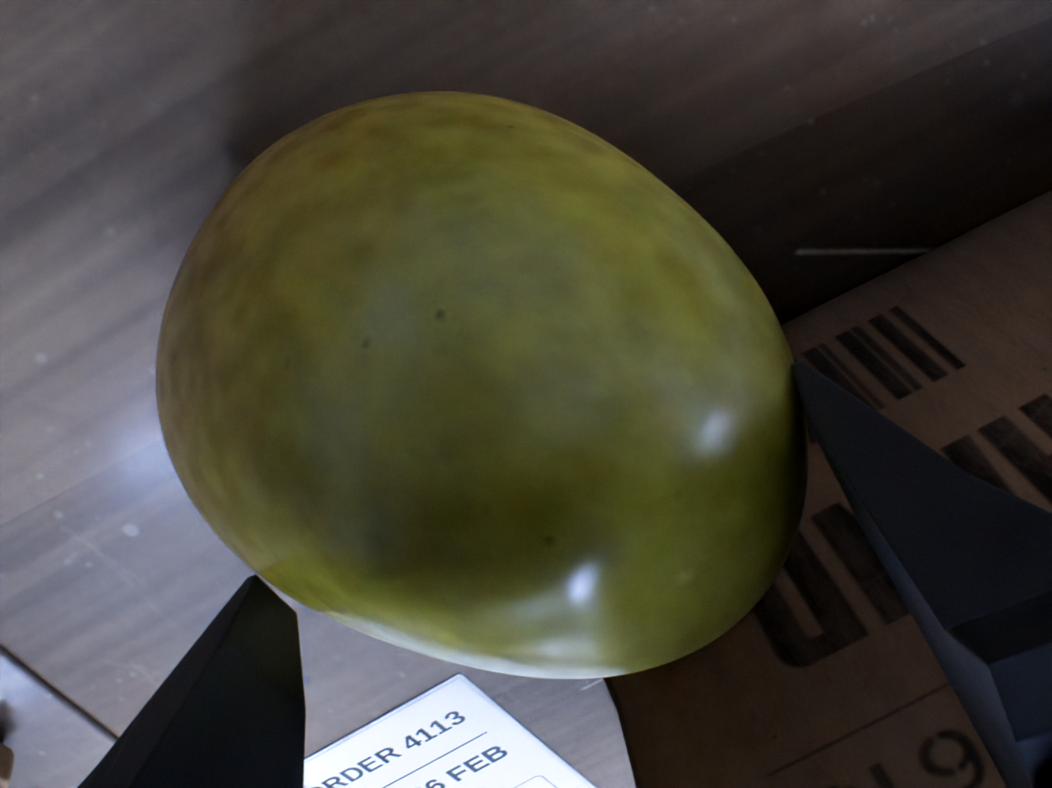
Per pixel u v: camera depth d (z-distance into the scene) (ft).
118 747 0.429
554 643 0.391
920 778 0.484
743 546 0.395
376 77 0.650
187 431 0.470
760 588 0.417
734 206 0.751
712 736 0.557
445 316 0.379
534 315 0.375
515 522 0.365
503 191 0.411
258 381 0.415
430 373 0.373
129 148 0.639
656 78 0.689
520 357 0.369
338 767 0.963
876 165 0.757
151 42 0.608
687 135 0.715
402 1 0.629
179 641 0.850
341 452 0.386
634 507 0.366
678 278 0.403
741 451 0.386
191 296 0.482
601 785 1.063
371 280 0.396
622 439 0.365
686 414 0.375
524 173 0.422
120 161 0.642
